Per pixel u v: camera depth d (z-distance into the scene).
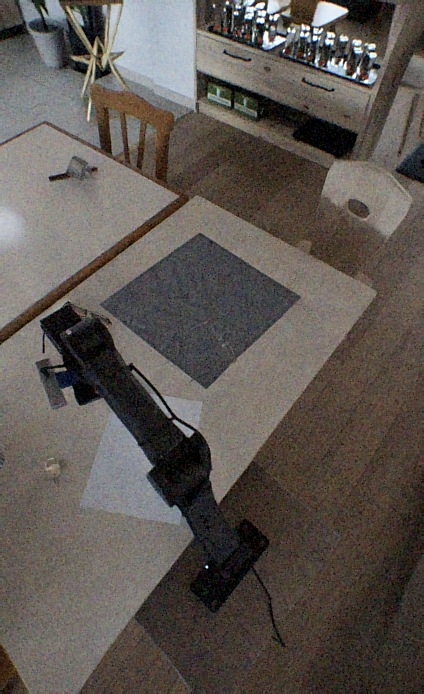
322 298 1.139
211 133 2.950
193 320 1.089
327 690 1.244
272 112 2.948
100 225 1.273
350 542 1.470
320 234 1.569
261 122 2.866
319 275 1.187
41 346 1.037
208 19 2.662
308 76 2.364
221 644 0.769
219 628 0.783
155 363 1.014
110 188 1.376
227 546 0.703
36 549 0.780
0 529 0.798
